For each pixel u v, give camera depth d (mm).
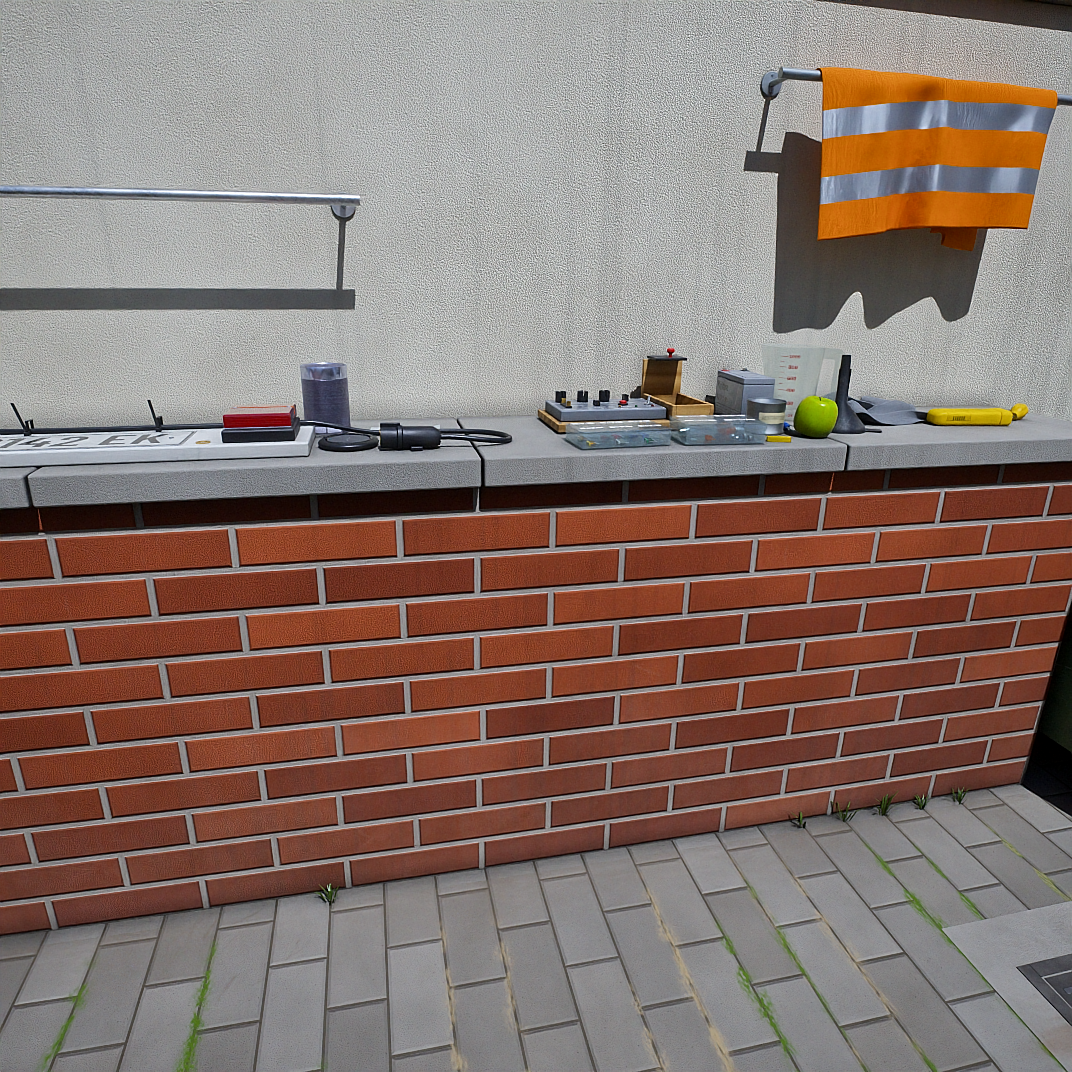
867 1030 1149
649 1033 1144
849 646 1486
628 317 1530
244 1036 1129
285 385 1429
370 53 1283
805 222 1546
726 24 1391
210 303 1355
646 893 1413
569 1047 1121
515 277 1457
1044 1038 1134
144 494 1076
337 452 1193
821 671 1491
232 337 1381
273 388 1426
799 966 1260
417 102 1323
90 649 1161
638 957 1276
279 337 1399
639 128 1417
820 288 1600
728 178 1483
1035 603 1559
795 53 1434
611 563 1310
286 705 1263
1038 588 1547
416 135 1340
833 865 1485
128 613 1156
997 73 1532
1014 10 1497
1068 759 1826
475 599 1276
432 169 1363
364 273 1395
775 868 1477
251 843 1335
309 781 1320
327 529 1181
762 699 1481
